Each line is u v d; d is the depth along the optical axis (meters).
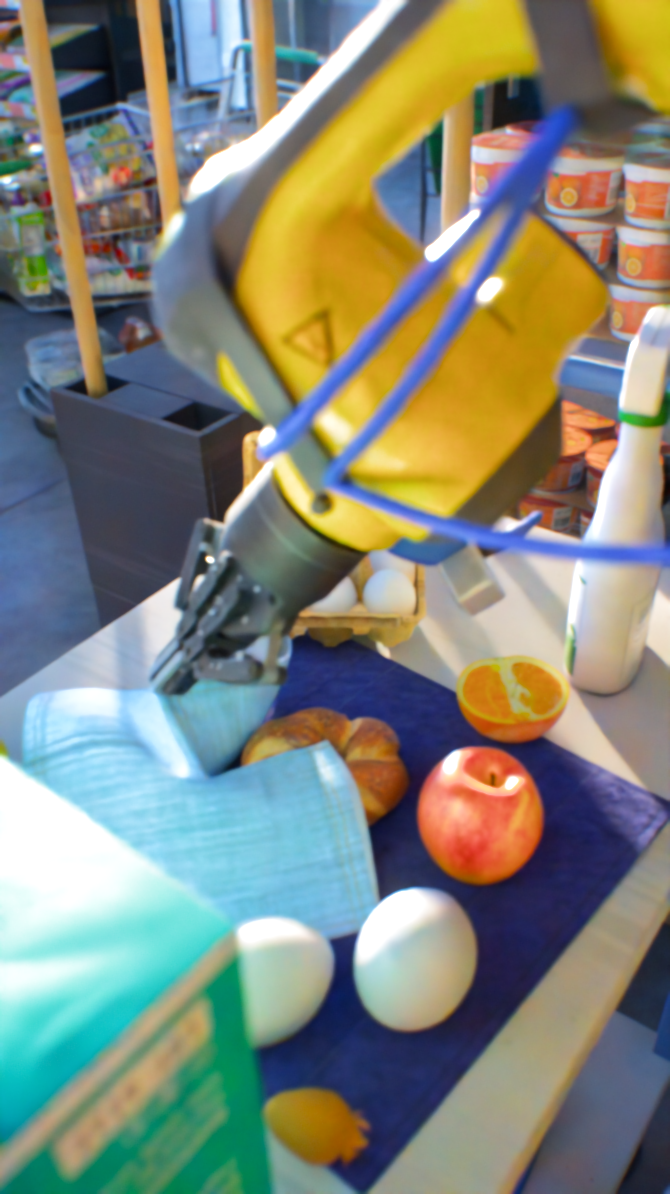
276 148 0.335
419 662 0.805
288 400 0.386
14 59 3.475
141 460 1.233
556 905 0.607
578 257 0.436
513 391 0.387
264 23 1.063
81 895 0.315
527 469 0.398
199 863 0.610
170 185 1.255
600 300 0.449
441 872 0.628
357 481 0.408
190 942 0.300
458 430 0.383
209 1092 0.327
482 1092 0.518
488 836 0.573
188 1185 0.339
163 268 0.384
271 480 0.534
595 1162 1.127
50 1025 0.279
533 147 0.268
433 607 0.866
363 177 0.335
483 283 0.303
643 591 0.713
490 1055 0.534
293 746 0.681
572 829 0.655
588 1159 1.130
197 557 0.618
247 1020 0.331
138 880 0.319
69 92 3.578
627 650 0.739
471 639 0.828
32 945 0.300
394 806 0.661
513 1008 0.552
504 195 0.276
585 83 0.259
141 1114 0.297
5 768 0.361
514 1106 0.512
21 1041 0.275
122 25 3.660
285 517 0.526
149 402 1.231
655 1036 1.250
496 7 0.269
